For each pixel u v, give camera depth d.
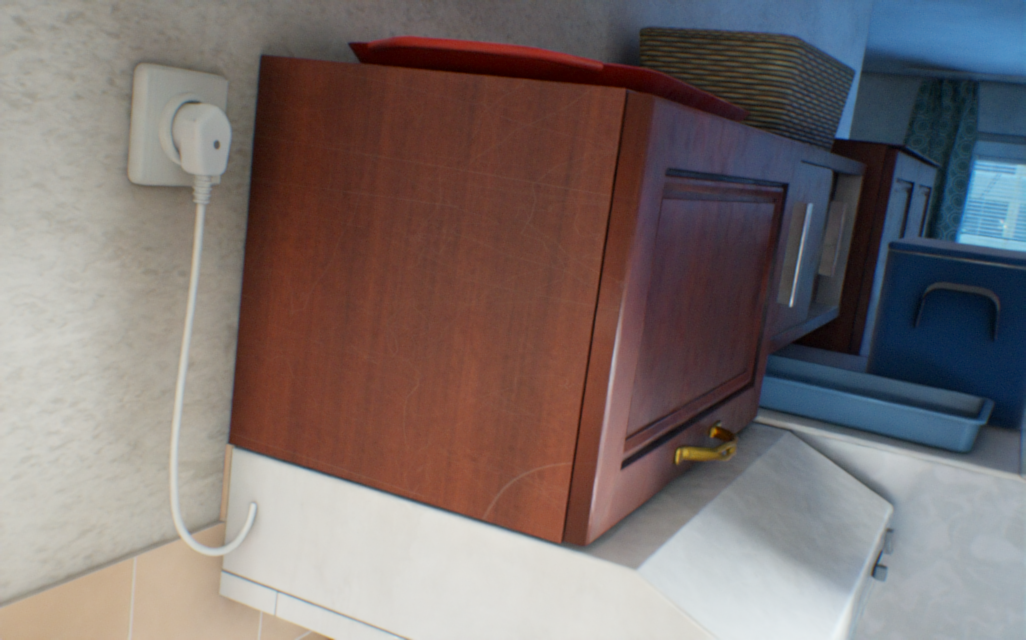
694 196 0.799
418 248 0.735
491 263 0.710
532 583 0.719
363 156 0.748
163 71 0.688
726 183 0.853
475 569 0.739
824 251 1.652
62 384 0.675
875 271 1.684
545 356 0.699
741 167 0.872
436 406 0.741
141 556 0.763
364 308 0.761
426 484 0.751
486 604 0.738
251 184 0.797
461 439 0.734
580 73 0.730
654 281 0.739
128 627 0.765
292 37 0.812
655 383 0.789
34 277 0.640
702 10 1.706
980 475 1.065
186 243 0.751
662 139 0.676
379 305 0.755
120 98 0.673
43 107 0.623
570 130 0.675
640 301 0.700
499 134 0.698
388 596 0.776
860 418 1.148
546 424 0.703
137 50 0.678
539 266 0.694
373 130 0.742
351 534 0.786
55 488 0.686
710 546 0.774
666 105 0.671
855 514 1.001
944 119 5.119
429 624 0.762
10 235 0.619
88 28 0.641
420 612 0.764
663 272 0.754
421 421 0.748
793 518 0.909
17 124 0.609
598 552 0.708
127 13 0.665
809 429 1.140
